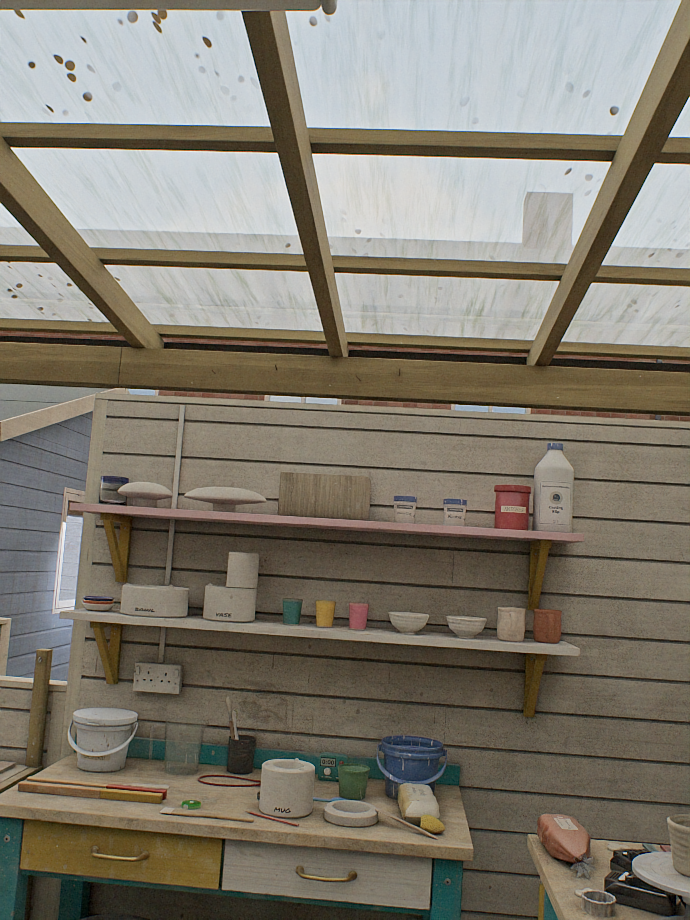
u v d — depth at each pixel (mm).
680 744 2564
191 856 2081
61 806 2119
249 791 2370
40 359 2866
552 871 1795
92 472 2802
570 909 1594
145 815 2094
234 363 2813
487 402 2736
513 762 2594
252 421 2783
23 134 1812
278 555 2724
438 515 2701
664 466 2666
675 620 2608
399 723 2634
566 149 1718
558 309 2322
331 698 2659
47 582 5249
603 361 2935
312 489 2514
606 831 2550
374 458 2738
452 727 2621
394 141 1747
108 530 2601
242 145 1789
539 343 2656
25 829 2119
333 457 2749
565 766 2582
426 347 2945
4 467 4612
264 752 2634
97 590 2755
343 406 2766
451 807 2340
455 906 2021
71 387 6028
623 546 2646
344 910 2580
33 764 2661
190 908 2615
